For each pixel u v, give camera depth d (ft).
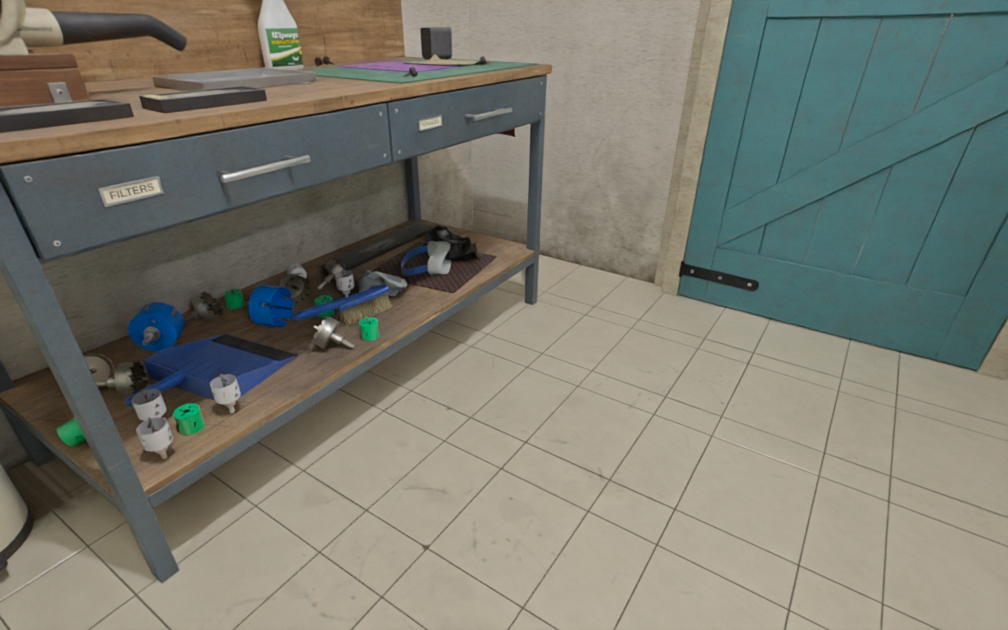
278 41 4.808
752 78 5.669
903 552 3.790
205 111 3.008
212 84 3.631
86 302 4.551
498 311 6.792
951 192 5.188
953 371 5.676
